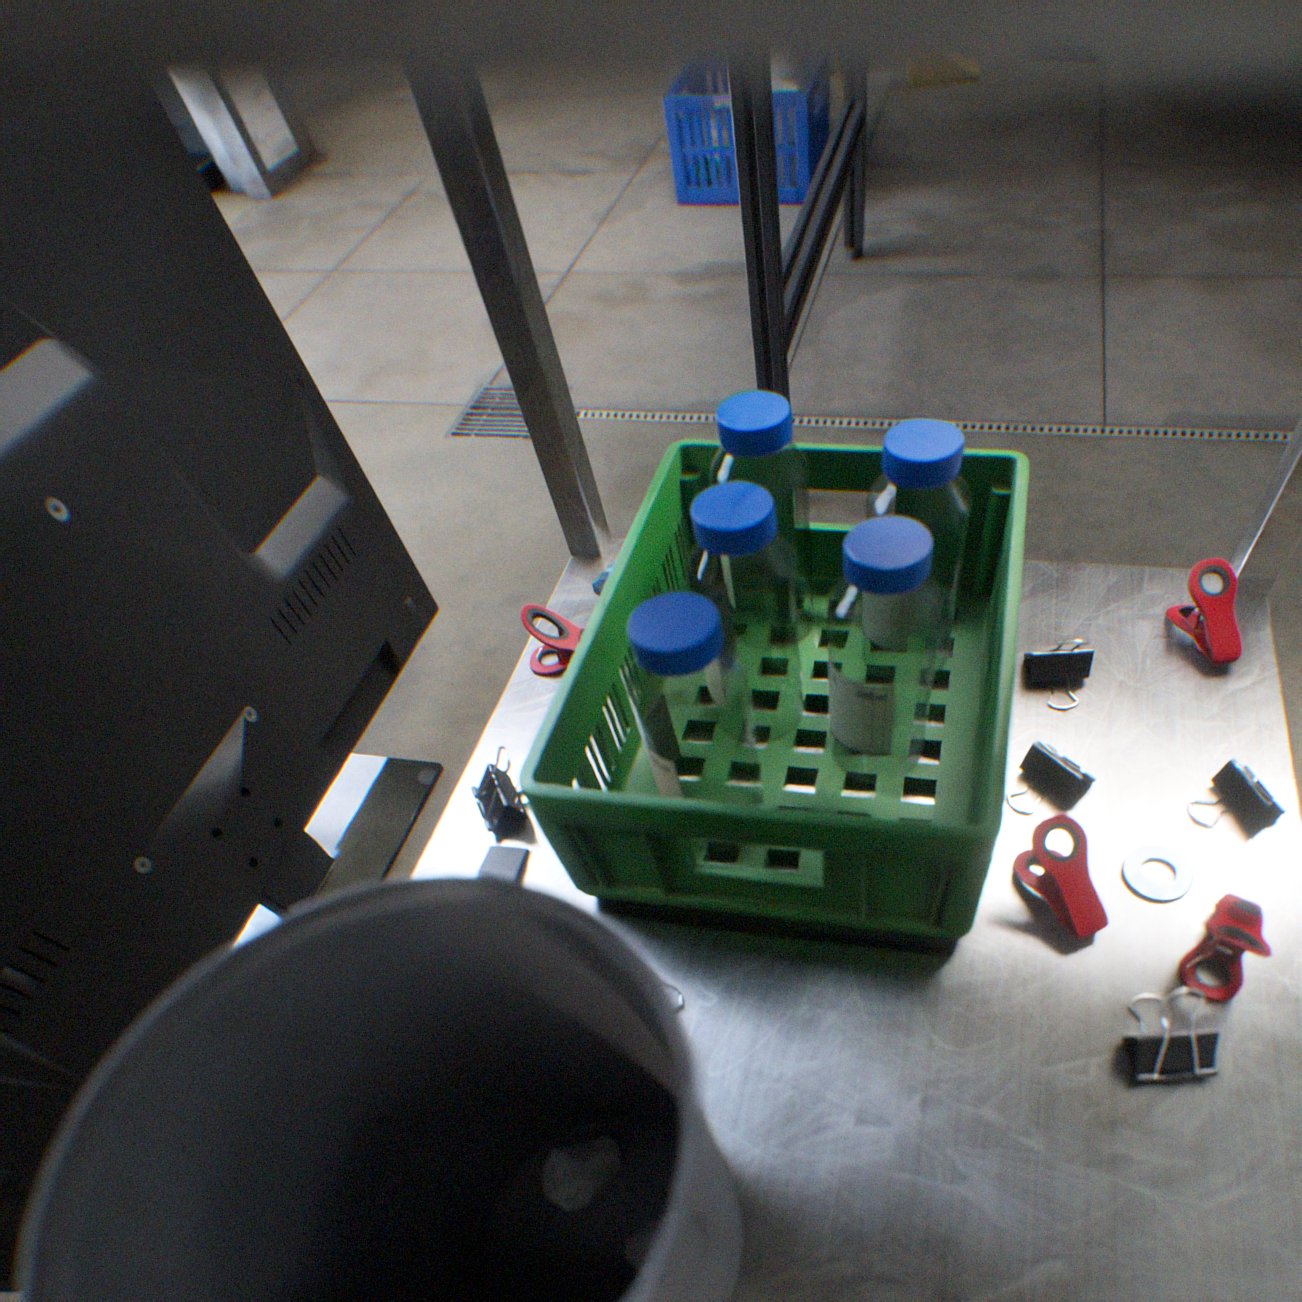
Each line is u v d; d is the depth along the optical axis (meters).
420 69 0.057
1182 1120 0.441
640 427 1.301
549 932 0.264
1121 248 1.513
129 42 0.059
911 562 0.414
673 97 1.582
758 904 0.499
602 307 1.520
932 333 1.396
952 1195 0.429
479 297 1.573
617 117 2.039
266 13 0.056
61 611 0.567
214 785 0.709
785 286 1.052
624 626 0.531
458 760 0.956
